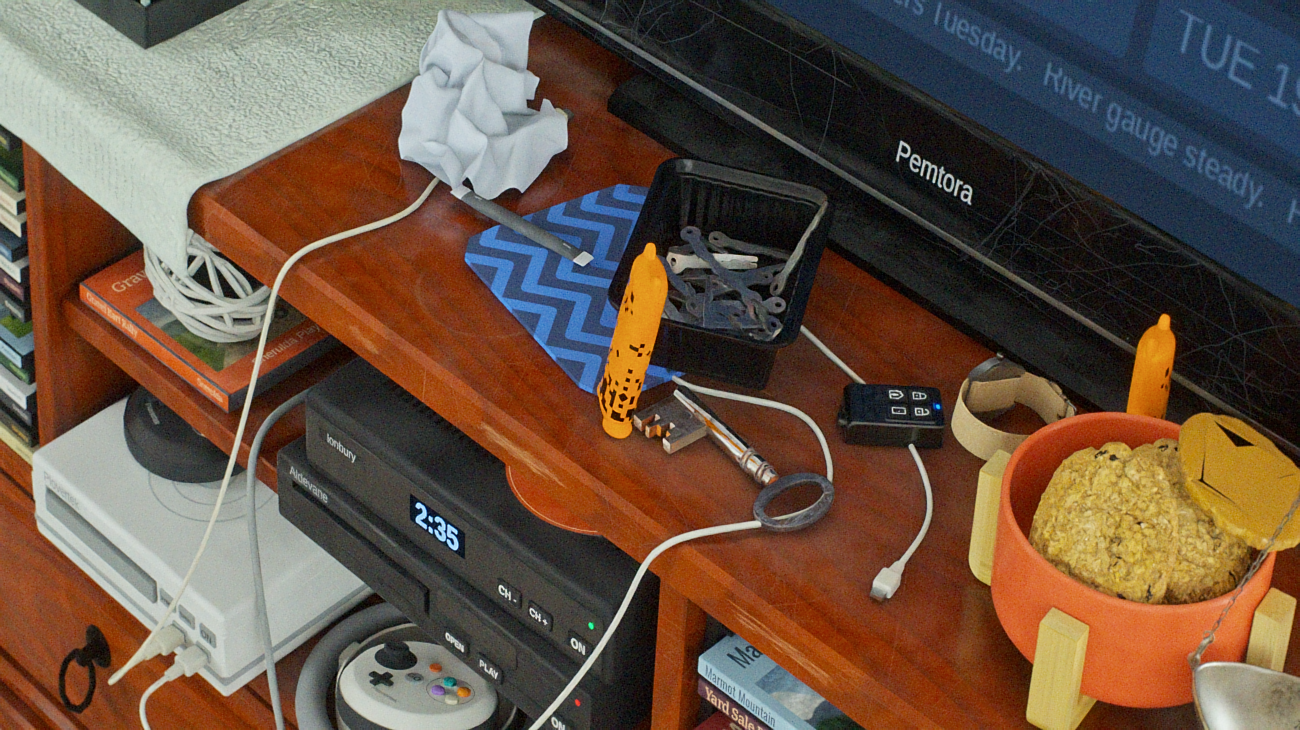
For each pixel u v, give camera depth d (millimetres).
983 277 1790
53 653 2239
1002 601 1534
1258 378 1668
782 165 1895
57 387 2134
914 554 1619
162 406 2101
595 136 1934
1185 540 1508
